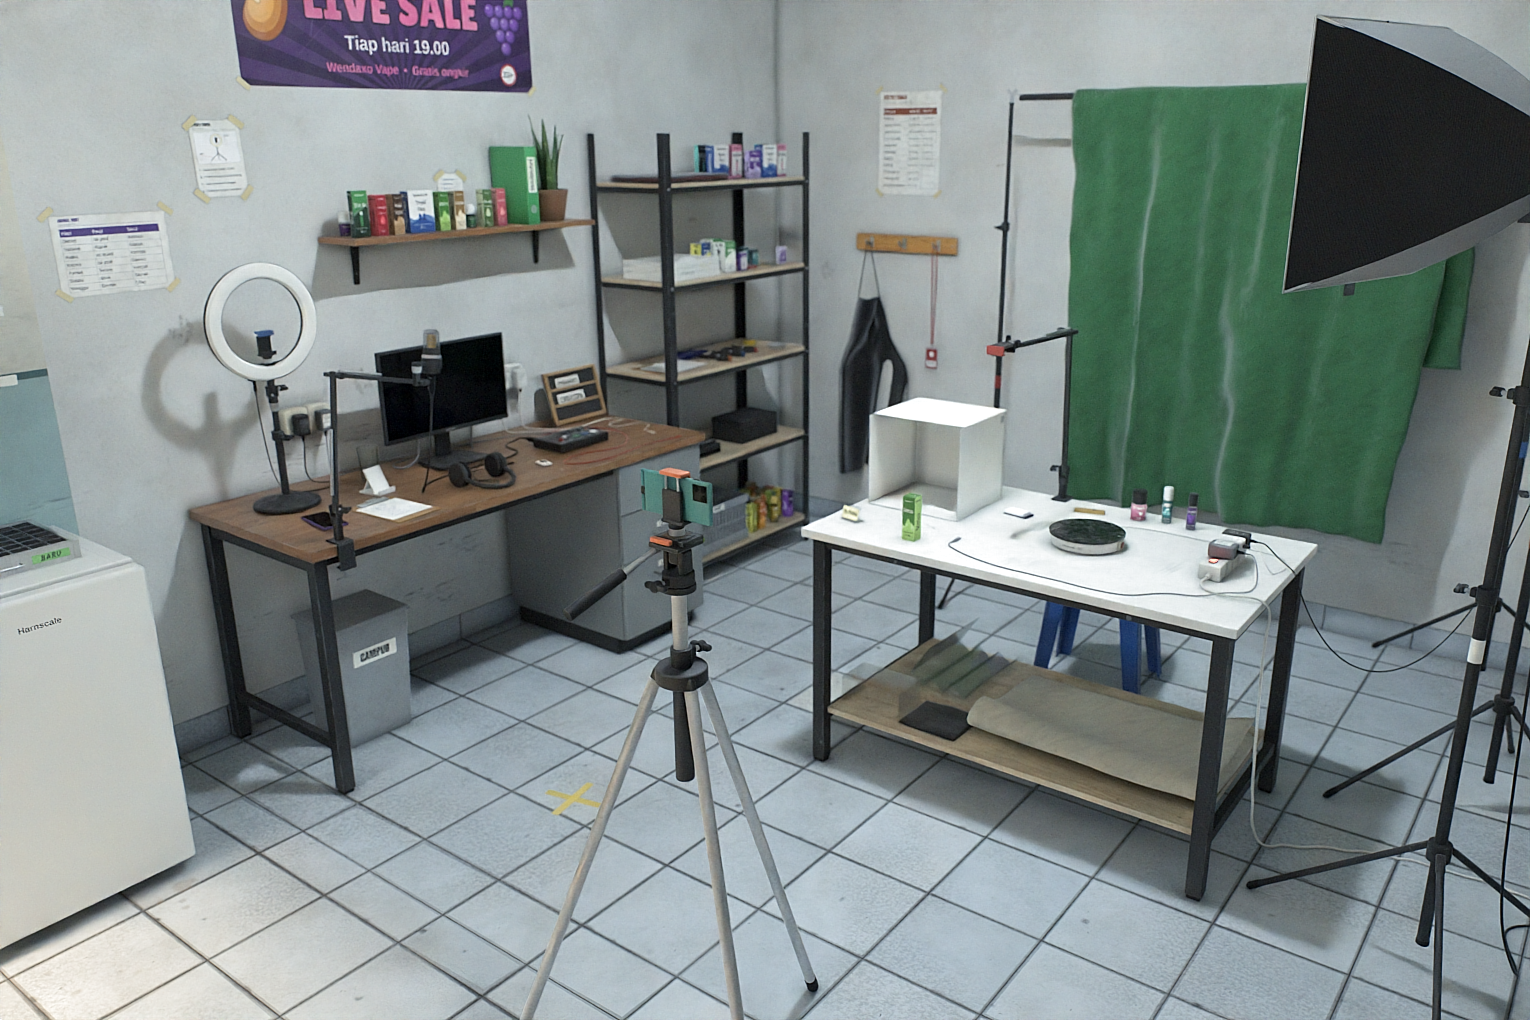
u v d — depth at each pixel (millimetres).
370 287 3833
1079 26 4426
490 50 4042
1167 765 3014
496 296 4249
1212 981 2604
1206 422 4241
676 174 4516
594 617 4271
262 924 2815
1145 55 4308
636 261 4535
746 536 5102
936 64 4812
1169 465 4370
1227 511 4151
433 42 3859
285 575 3770
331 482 3136
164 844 2941
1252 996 2558
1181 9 4195
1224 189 3978
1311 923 2791
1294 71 4024
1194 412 4252
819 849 3093
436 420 3870
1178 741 3212
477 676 4093
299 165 3566
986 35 4654
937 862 3034
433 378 3470
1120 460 4444
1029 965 2658
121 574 2741
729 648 4300
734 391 5446
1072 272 4347
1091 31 4404
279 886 2957
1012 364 4934
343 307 3767
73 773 2732
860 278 5284
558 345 4529
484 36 4012
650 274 4672
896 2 4853
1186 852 3068
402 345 3968
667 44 4712
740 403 5483
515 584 4508
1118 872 2988
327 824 3222
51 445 3147
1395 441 3838
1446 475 4044
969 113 4777
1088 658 4197
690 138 4913
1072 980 2610
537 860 3055
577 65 4361
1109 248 4246
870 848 3096
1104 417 4467
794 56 5211
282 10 3439
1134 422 4309
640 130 4676
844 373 5252
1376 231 2194
